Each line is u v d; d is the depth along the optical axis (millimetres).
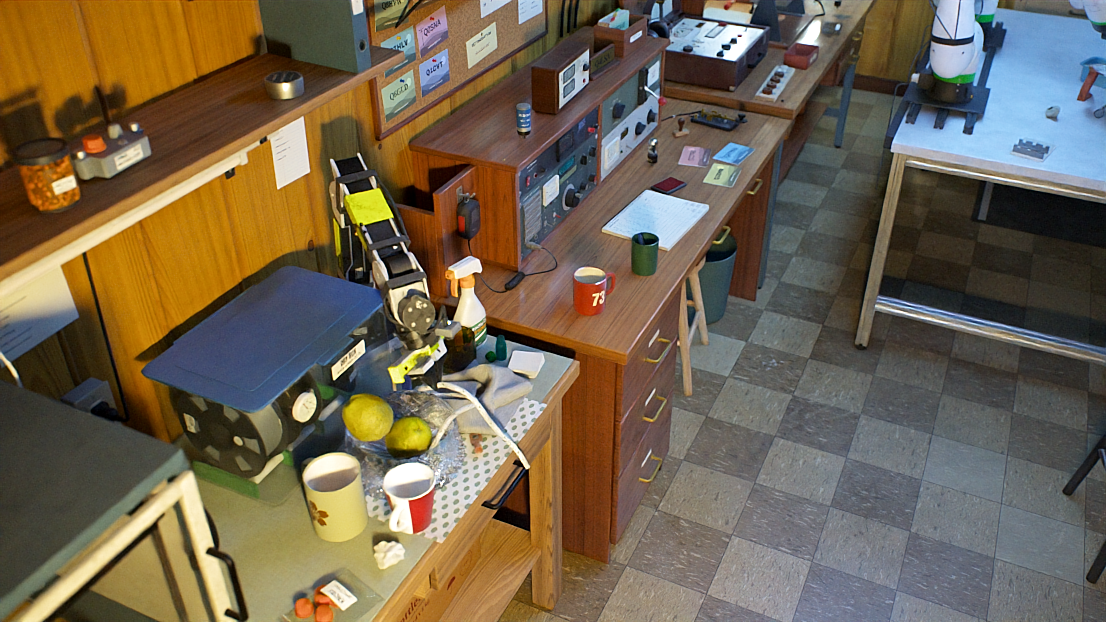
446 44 2446
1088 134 3101
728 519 2768
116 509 1088
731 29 3705
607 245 2578
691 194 2835
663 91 3492
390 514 1739
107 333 1683
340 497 1629
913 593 2558
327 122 2101
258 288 1916
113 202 1331
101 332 1670
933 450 3027
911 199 4462
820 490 2871
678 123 3162
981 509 2818
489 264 2479
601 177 2840
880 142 4995
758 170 3002
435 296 2357
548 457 2200
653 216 2697
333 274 2257
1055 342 3148
